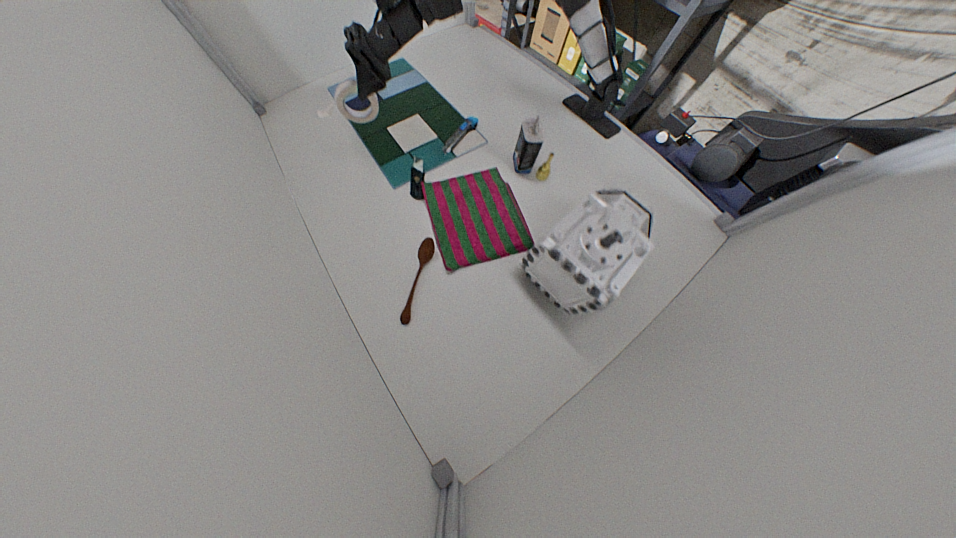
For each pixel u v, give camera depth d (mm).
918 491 89
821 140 667
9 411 64
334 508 156
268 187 420
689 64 958
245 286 220
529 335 420
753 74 786
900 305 141
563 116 617
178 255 162
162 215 165
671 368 279
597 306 319
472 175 535
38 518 60
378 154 568
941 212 181
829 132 644
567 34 1118
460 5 326
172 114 238
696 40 880
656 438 206
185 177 214
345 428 231
